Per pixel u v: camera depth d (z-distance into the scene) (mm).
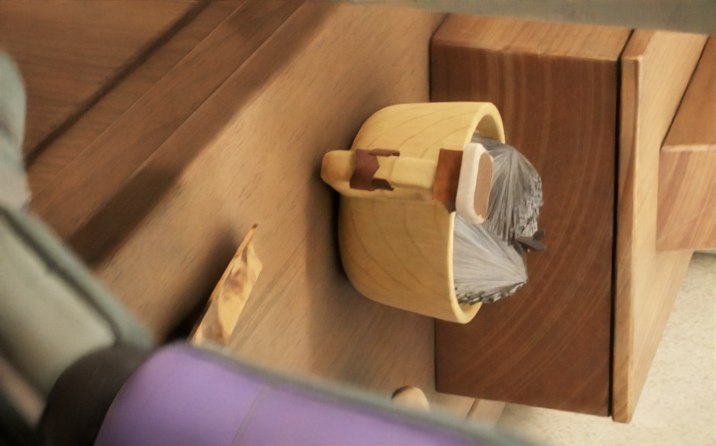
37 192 928
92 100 1015
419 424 192
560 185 1188
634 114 1151
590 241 1198
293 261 988
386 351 1163
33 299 211
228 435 191
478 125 1080
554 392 1253
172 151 865
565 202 1192
